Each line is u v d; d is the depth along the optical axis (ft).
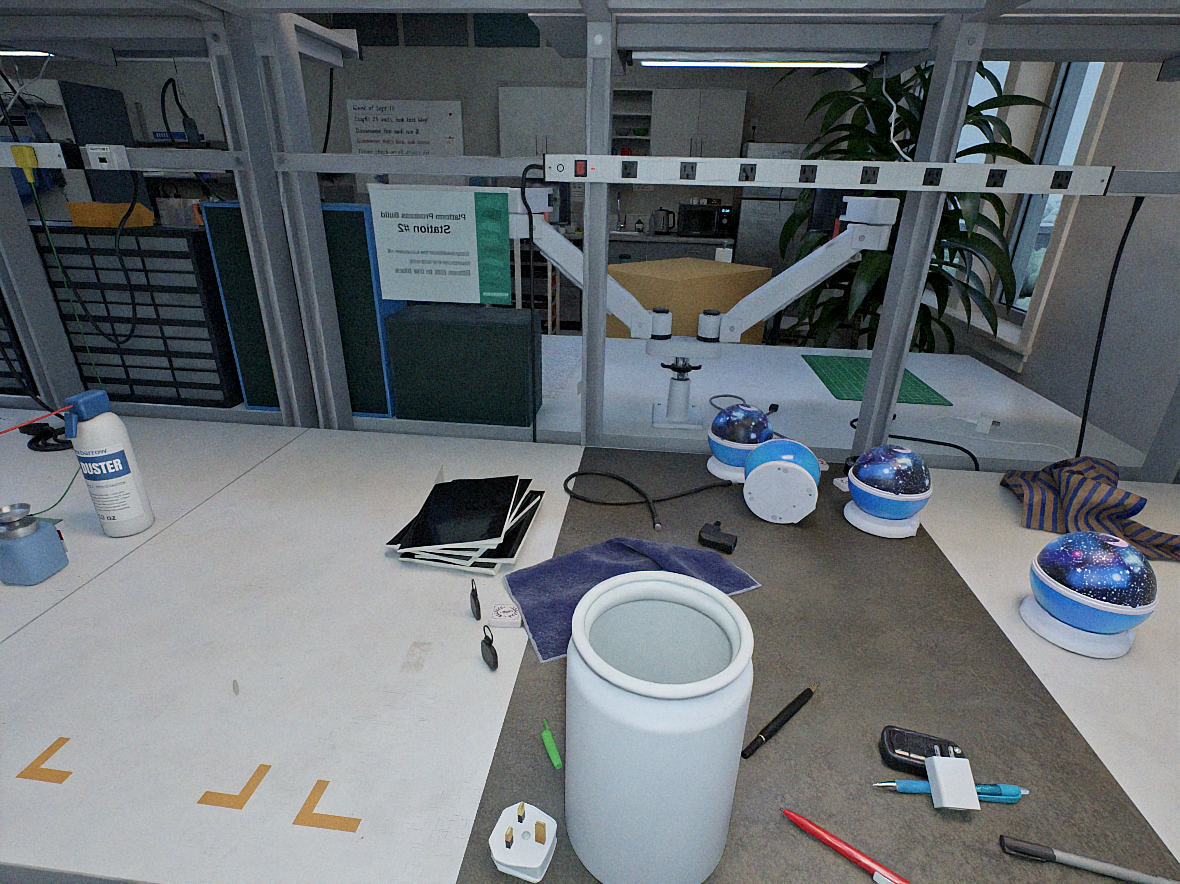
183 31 3.738
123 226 4.158
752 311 4.141
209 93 19.138
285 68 3.470
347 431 4.288
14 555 2.543
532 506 3.212
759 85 17.473
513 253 14.168
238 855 1.607
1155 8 2.725
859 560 2.938
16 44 4.052
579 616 1.452
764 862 1.615
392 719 2.021
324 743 1.929
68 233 4.220
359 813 1.720
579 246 17.953
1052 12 2.821
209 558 2.839
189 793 1.763
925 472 3.040
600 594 1.549
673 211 19.070
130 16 3.737
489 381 4.327
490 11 3.048
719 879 1.572
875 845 1.663
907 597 2.680
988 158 8.437
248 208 3.826
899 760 1.863
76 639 2.329
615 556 2.892
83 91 13.091
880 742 1.937
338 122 19.074
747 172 3.242
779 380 5.665
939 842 1.675
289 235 3.799
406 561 2.854
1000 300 8.782
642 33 3.488
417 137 18.967
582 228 19.538
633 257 17.931
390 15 17.677
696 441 4.310
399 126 18.895
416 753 1.904
